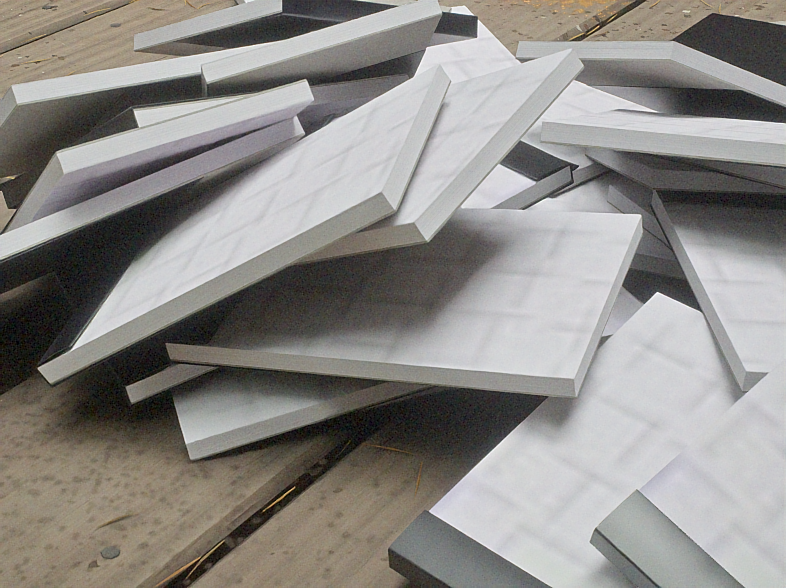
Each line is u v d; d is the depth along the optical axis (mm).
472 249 620
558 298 581
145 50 820
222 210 621
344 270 624
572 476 541
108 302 610
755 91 717
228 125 611
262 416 597
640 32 1022
